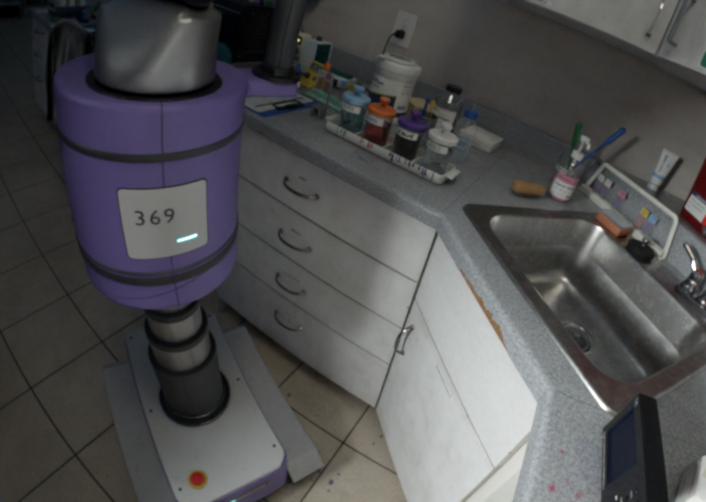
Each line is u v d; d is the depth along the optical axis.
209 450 0.647
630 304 0.845
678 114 1.102
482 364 0.596
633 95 1.129
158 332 0.560
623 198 1.043
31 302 0.792
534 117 1.249
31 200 1.098
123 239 0.375
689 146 1.121
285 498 0.785
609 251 0.922
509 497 0.555
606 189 1.098
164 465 0.559
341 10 1.329
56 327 0.796
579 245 0.985
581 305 0.940
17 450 0.447
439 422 0.707
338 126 0.862
